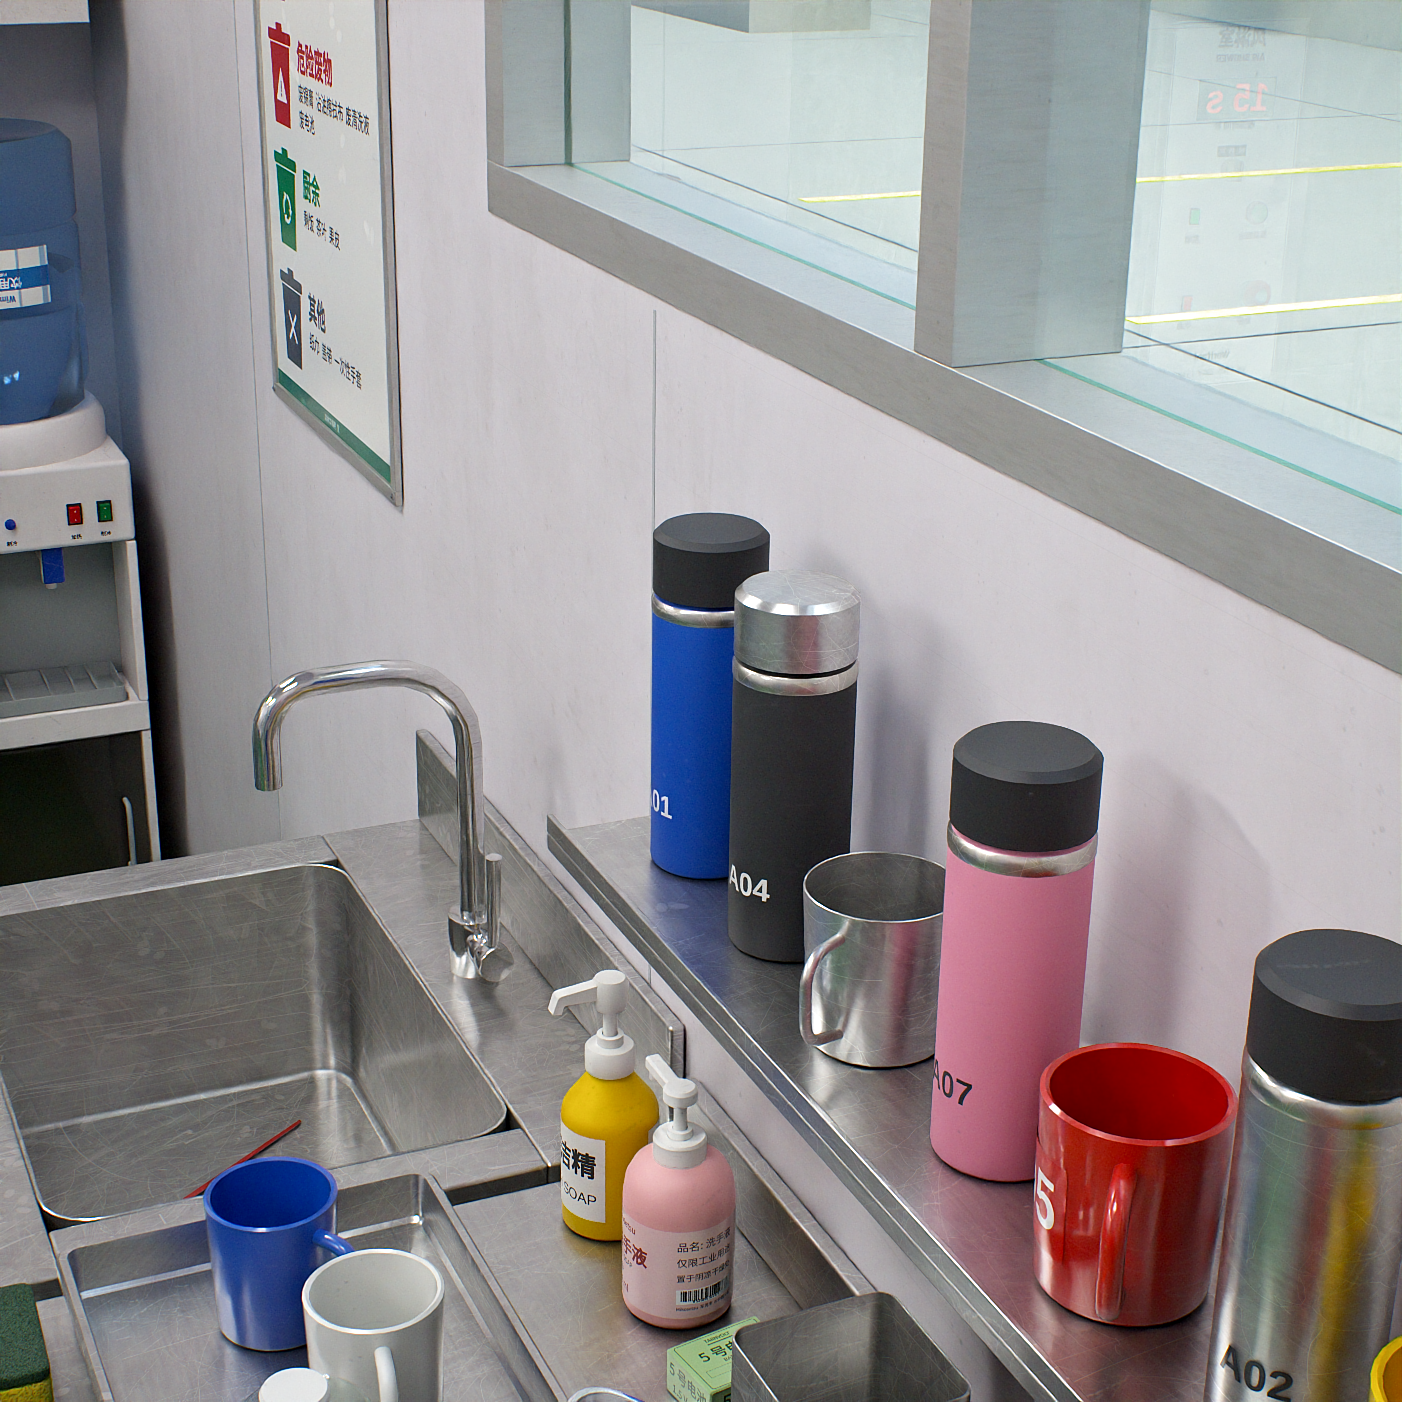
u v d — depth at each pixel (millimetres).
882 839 1339
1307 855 976
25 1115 2074
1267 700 986
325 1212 1423
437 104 1894
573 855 1379
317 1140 2074
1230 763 1017
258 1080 2159
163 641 3393
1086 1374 945
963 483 1197
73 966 2043
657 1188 1449
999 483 1164
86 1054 2078
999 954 1029
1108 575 1085
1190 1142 937
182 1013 2103
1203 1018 1064
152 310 3122
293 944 2125
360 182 2113
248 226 2553
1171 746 1057
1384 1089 822
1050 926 1023
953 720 1241
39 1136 2072
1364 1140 829
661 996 1705
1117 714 1094
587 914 1831
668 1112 1686
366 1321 1399
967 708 1226
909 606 1269
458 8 1813
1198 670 1029
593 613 1724
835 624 1199
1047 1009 1040
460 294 1907
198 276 2826
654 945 1275
